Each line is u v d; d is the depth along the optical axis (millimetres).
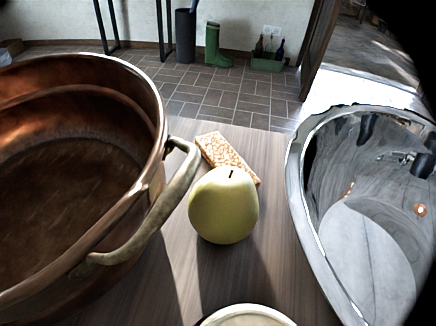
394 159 276
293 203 162
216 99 1804
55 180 313
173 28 2255
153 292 225
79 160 337
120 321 208
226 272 237
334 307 118
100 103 317
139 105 265
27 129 335
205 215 213
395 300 208
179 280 232
